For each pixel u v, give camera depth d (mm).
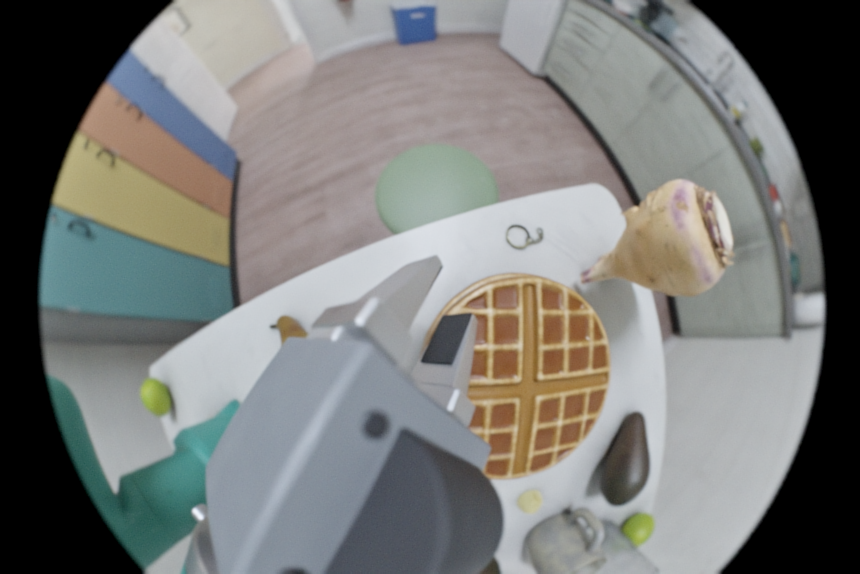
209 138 655
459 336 111
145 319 339
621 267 137
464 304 162
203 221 694
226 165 856
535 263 203
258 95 1167
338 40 1018
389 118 1050
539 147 1016
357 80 1109
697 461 196
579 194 210
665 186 84
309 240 983
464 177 516
